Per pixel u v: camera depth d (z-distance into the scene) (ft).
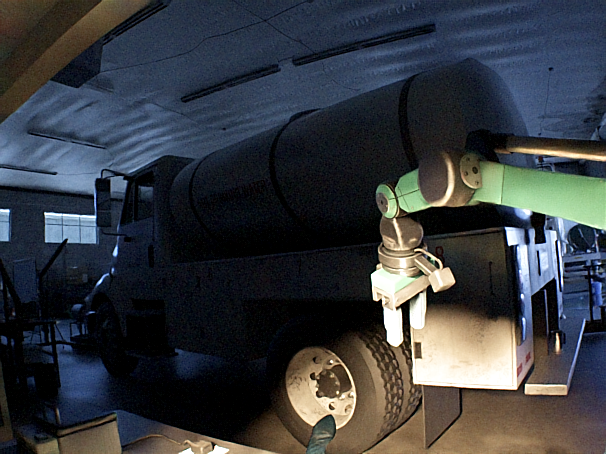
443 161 1.064
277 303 11.192
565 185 0.797
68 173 39.857
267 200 10.329
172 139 35.520
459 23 17.269
